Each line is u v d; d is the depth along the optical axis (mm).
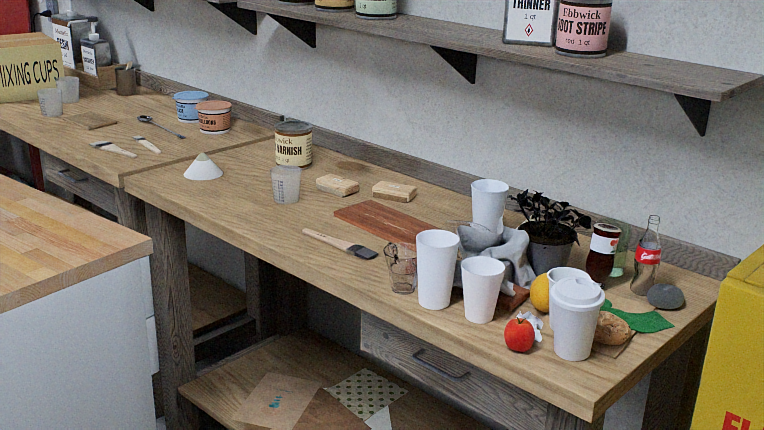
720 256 1761
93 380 1802
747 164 1692
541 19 1797
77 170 2590
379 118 2401
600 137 1912
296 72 2604
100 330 1782
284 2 2303
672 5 1712
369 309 1688
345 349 2732
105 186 2484
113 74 3177
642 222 1896
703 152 1750
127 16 3220
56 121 2759
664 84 1537
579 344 1441
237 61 2803
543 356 1474
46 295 1649
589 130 1928
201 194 2170
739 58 1647
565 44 1722
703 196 1777
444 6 2126
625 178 1896
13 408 1654
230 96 2886
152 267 2388
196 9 2888
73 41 3256
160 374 2659
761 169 1675
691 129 1755
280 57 2639
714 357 1341
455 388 1648
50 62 3007
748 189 1705
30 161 4266
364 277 1746
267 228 1974
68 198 3789
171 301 2391
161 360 2510
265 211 2073
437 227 1969
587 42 1701
